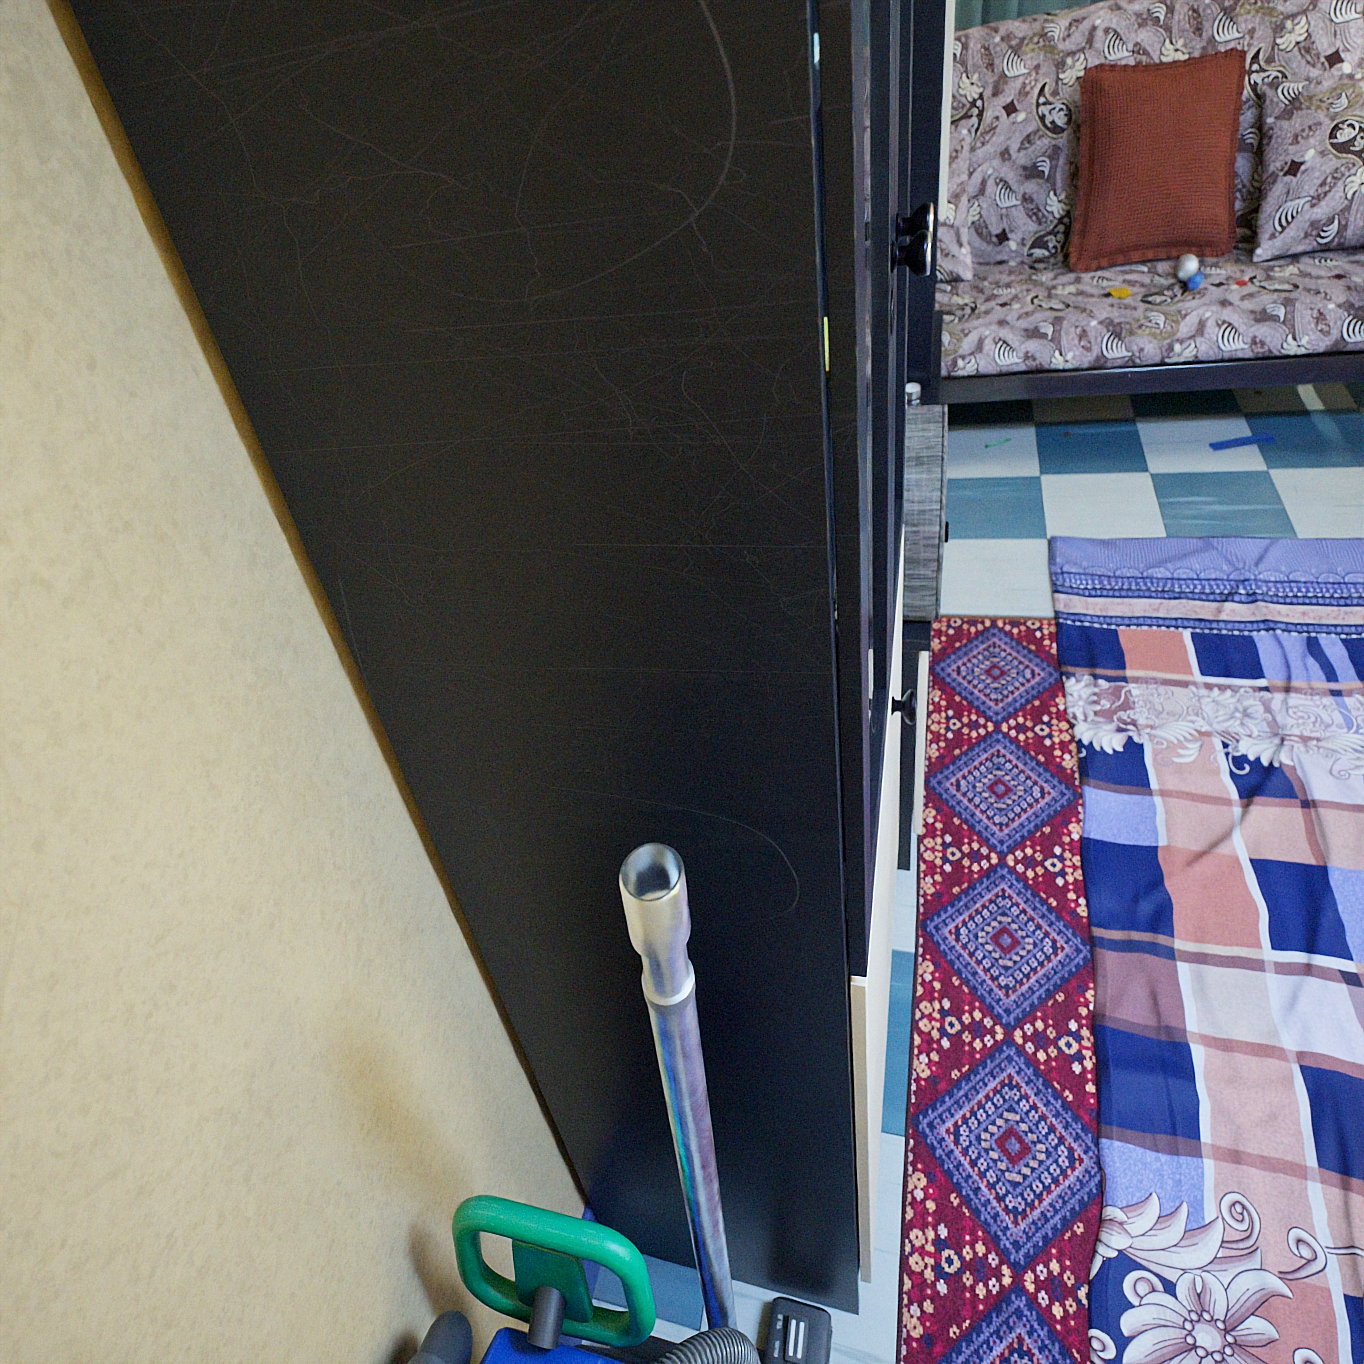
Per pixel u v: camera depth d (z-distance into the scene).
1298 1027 1.345
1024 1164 1.287
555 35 0.387
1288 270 2.280
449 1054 0.875
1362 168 2.181
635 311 0.451
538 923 0.833
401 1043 0.792
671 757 0.643
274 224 0.480
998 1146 1.310
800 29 0.360
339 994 0.704
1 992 0.442
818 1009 0.784
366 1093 0.744
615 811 0.699
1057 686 1.934
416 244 0.463
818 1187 0.998
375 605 0.637
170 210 0.493
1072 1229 1.219
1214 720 1.784
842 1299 1.180
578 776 0.686
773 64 0.370
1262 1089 1.295
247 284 0.507
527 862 0.777
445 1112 0.872
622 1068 0.962
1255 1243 1.167
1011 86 2.514
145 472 0.511
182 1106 0.556
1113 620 2.041
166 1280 0.549
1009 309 2.426
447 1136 0.878
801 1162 0.973
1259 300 2.187
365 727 0.723
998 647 2.055
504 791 0.725
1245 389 2.633
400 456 0.550
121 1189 0.515
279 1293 0.649
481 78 0.406
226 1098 0.591
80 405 0.471
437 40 0.402
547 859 0.766
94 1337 0.501
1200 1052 1.346
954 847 1.692
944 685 2.002
